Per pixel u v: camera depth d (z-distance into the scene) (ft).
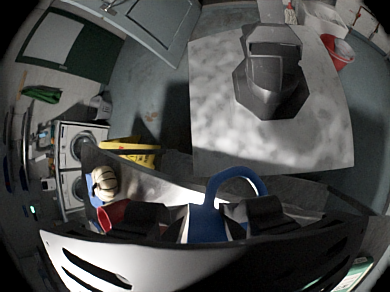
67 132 3.972
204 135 1.230
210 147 1.208
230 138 1.138
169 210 0.261
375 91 1.438
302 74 0.838
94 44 4.493
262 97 0.909
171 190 0.940
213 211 0.412
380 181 1.471
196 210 0.393
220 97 1.168
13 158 1.731
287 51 0.533
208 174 1.216
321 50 0.727
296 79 0.680
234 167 0.471
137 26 2.291
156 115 4.734
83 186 1.709
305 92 0.843
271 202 0.206
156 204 0.218
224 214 0.353
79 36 3.337
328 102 0.776
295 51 0.512
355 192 2.077
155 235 0.183
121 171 1.178
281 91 0.724
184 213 0.375
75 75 4.336
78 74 4.423
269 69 0.714
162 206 0.230
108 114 5.918
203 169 1.235
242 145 1.099
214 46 1.179
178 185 0.921
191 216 0.362
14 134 1.730
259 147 1.044
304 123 0.887
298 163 0.913
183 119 4.286
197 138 1.257
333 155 0.774
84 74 4.762
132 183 1.112
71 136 4.199
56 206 4.353
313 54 0.778
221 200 0.798
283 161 0.965
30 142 2.413
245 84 1.048
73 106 5.074
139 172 1.070
